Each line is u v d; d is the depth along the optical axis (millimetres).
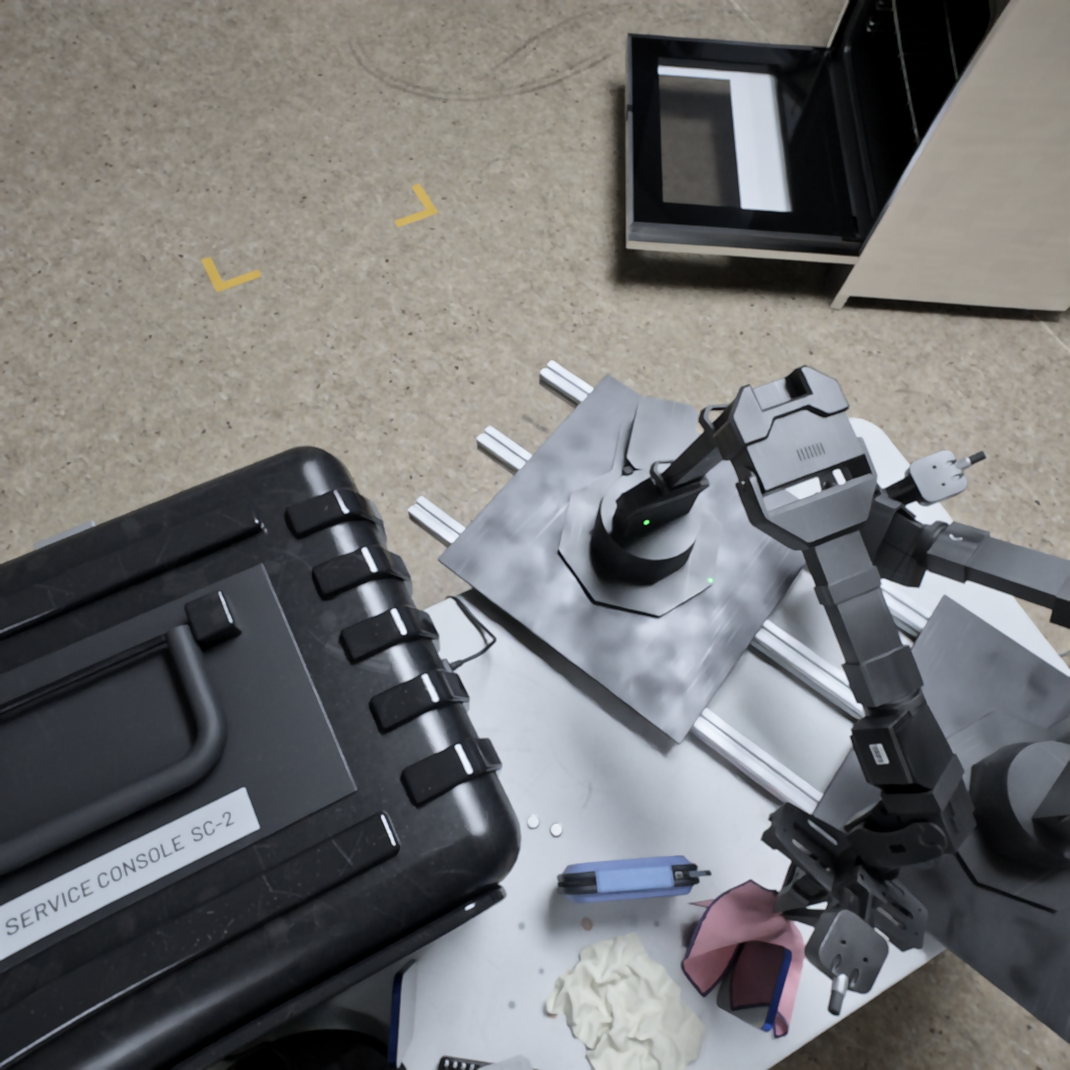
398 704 452
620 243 2097
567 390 1125
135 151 2151
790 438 598
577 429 1093
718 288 2051
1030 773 849
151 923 407
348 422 1839
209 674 447
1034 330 2046
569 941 870
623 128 2273
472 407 1872
